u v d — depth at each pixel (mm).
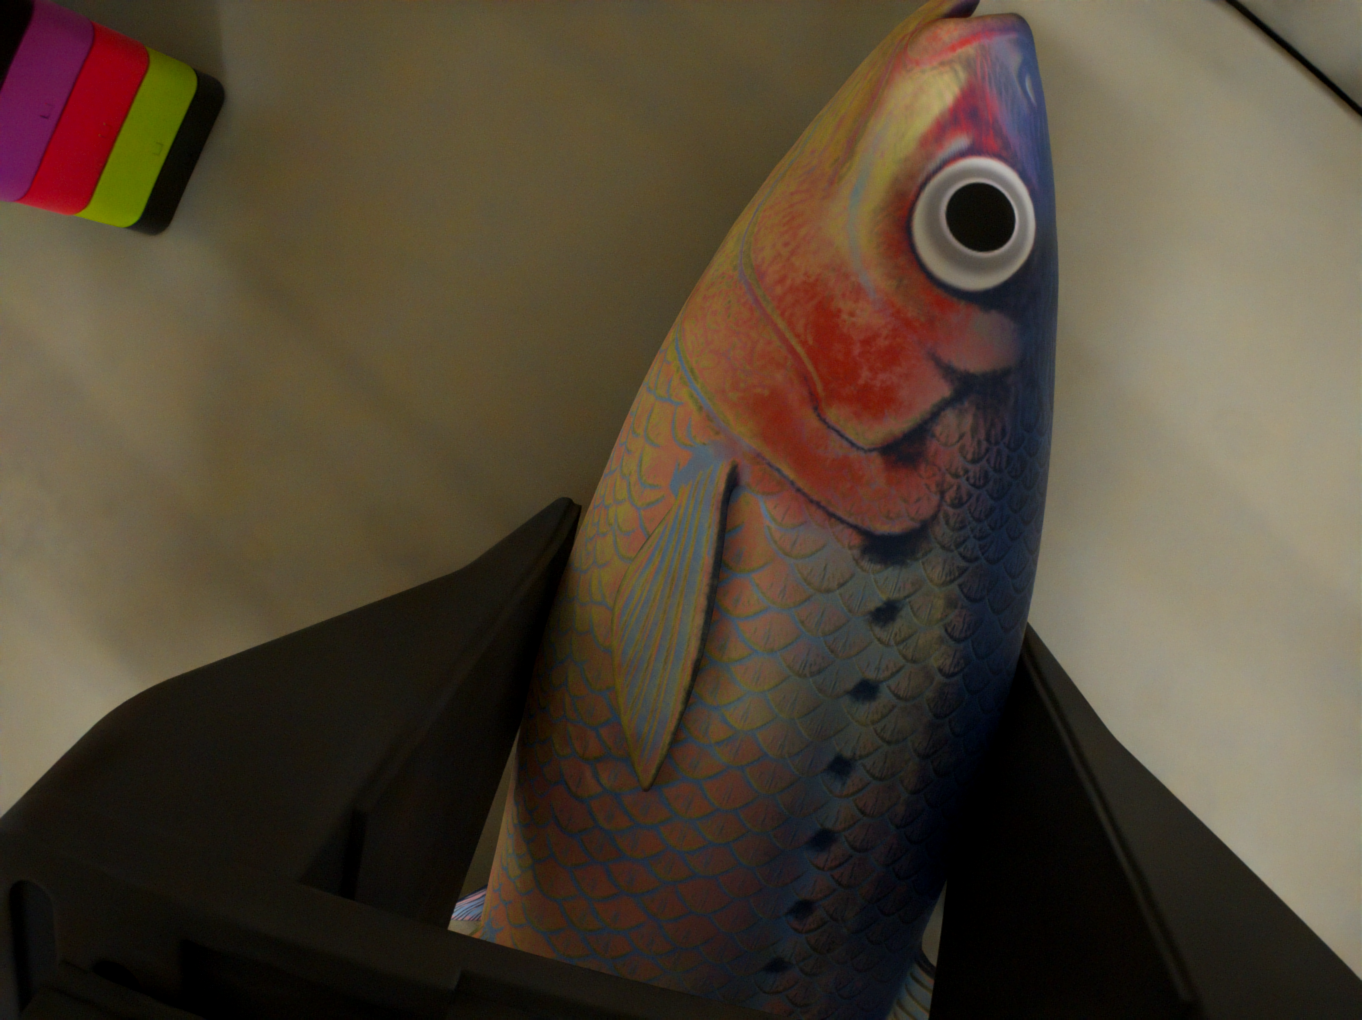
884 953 133
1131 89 145
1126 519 148
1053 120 147
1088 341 148
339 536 163
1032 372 119
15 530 170
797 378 116
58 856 66
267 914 67
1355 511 144
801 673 120
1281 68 142
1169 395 147
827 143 120
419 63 158
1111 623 149
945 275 115
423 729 91
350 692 92
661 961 127
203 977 70
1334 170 142
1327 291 143
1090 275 147
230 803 75
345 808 79
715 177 153
